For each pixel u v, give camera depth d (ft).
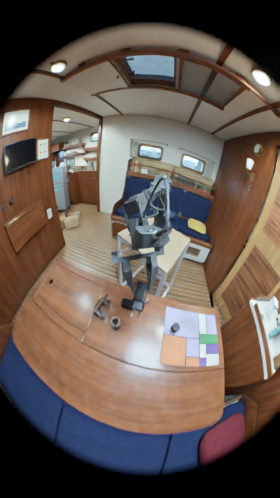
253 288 2.660
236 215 3.632
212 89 1.189
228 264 3.812
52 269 1.674
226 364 1.331
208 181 6.070
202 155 5.328
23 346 0.562
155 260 0.982
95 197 9.129
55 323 1.081
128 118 4.793
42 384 0.610
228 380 1.042
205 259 5.984
